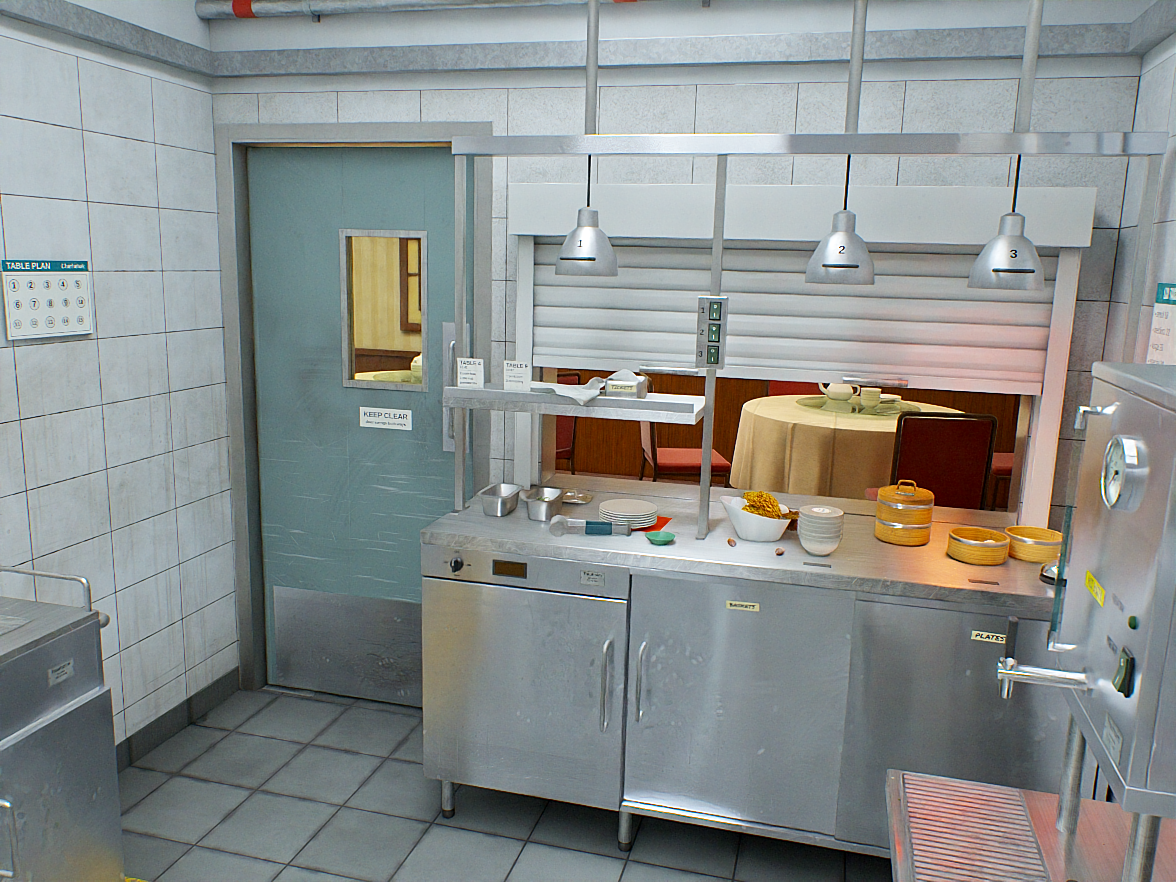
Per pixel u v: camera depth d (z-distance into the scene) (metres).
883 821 2.438
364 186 3.215
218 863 2.611
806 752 2.475
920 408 5.350
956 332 2.692
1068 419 2.728
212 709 3.488
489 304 3.115
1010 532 2.590
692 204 2.715
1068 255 2.566
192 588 3.339
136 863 2.601
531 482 3.174
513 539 2.561
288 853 2.663
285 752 3.202
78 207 2.716
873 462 4.610
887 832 2.441
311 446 3.448
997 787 1.464
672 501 3.021
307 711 3.493
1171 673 1.015
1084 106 2.578
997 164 2.658
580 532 2.597
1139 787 1.045
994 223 2.521
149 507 3.096
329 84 3.125
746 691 2.488
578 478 3.286
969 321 2.691
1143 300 2.356
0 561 2.549
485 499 2.773
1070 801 1.379
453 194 3.138
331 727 3.380
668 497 3.079
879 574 2.354
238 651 3.631
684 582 2.478
